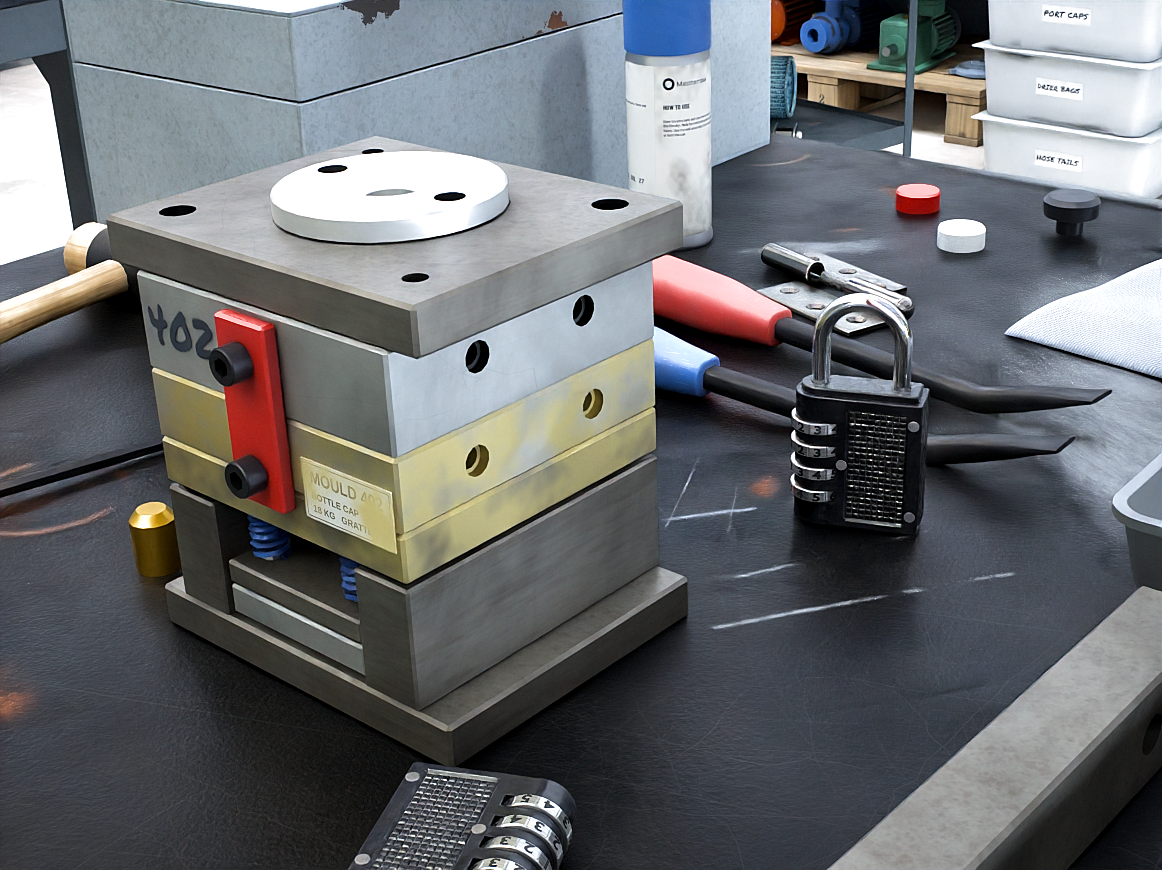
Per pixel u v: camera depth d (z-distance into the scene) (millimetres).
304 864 516
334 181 577
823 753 558
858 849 451
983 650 611
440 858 482
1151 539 616
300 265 525
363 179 583
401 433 517
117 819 539
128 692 606
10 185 4440
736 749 561
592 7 1046
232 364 534
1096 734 494
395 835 492
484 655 575
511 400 552
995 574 660
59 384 870
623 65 1084
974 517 703
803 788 541
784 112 3930
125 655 629
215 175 950
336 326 515
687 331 906
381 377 509
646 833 523
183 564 626
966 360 856
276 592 593
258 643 610
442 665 560
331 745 572
